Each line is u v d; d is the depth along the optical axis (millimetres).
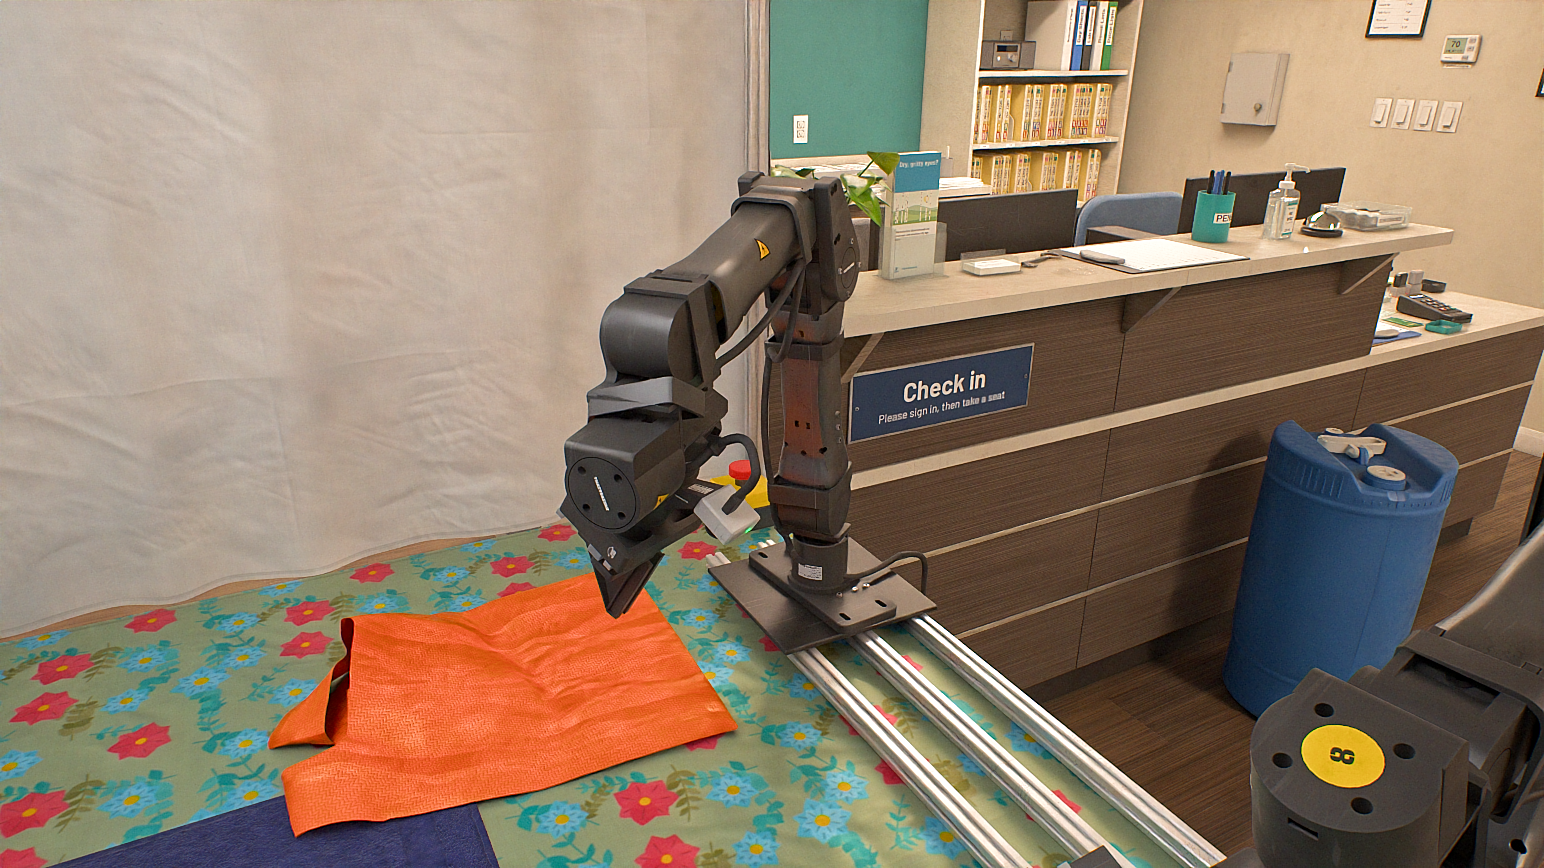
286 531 1133
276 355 1062
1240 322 2182
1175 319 2070
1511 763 437
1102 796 830
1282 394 2355
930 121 4514
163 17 935
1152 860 769
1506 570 490
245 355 1057
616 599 817
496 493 1239
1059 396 1972
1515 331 2806
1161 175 5077
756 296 764
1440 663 444
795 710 935
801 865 760
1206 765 2156
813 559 1051
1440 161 3932
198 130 974
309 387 1091
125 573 1081
